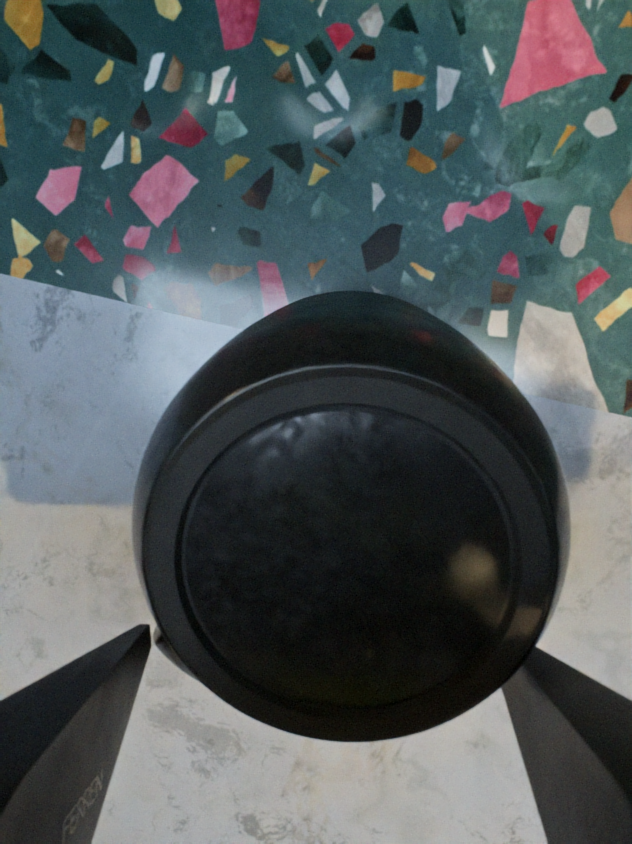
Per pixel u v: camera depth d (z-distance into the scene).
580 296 0.156
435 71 0.146
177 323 0.167
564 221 0.152
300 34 0.146
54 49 0.151
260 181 0.155
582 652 0.182
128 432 0.175
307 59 0.148
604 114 0.146
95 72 0.151
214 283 0.161
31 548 0.186
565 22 0.142
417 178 0.152
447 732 0.191
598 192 0.150
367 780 0.197
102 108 0.153
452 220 0.154
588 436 0.167
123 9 0.148
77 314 0.168
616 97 0.145
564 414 0.166
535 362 0.161
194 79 0.150
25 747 0.081
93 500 0.181
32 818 0.078
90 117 0.154
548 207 0.152
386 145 0.151
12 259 0.163
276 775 0.199
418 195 0.153
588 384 0.161
